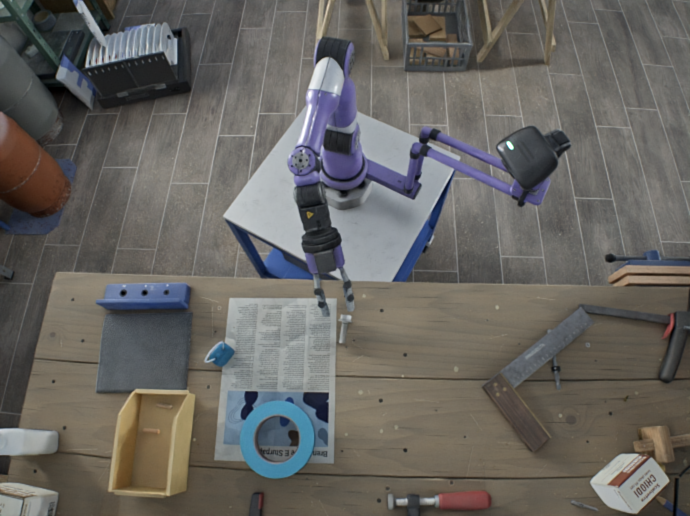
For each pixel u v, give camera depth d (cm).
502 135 195.2
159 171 193.9
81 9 169.2
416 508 69.9
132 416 76.0
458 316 83.9
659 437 68.9
